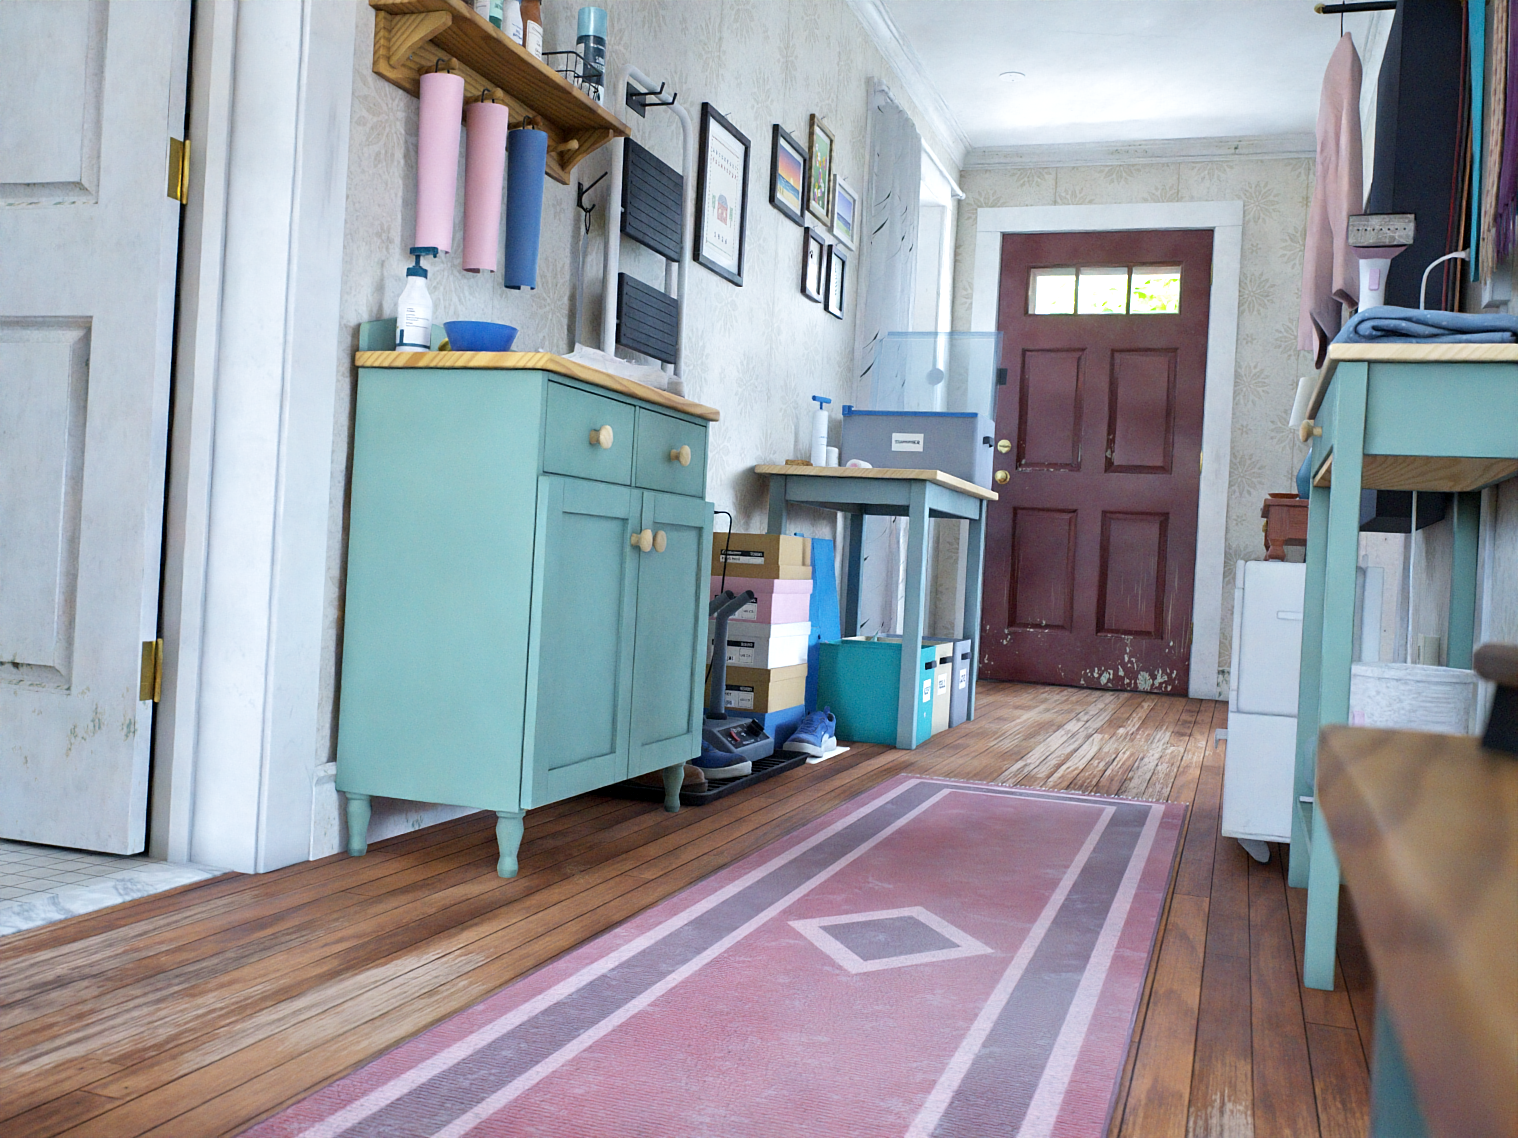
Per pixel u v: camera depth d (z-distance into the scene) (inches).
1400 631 131.83
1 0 85.12
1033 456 251.66
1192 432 242.81
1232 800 98.30
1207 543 241.01
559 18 109.65
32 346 84.04
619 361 101.78
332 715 86.78
